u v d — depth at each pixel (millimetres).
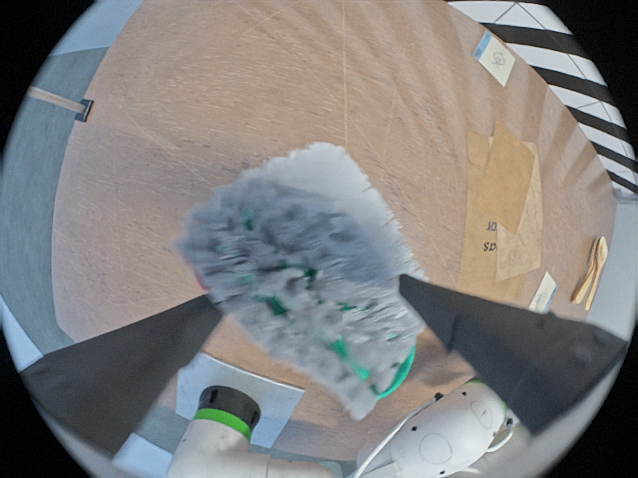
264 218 86
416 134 351
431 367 426
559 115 340
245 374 401
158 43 296
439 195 368
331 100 339
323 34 315
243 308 73
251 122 340
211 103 331
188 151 343
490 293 402
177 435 1436
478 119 347
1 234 1034
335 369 78
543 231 388
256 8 297
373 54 325
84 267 366
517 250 389
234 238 77
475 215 375
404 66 329
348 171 115
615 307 387
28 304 1195
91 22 513
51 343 1275
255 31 309
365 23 311
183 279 377
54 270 364
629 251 364
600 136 295
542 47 237
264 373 412
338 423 444
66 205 341
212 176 352
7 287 1148
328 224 102
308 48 320
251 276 77
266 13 301
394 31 315
